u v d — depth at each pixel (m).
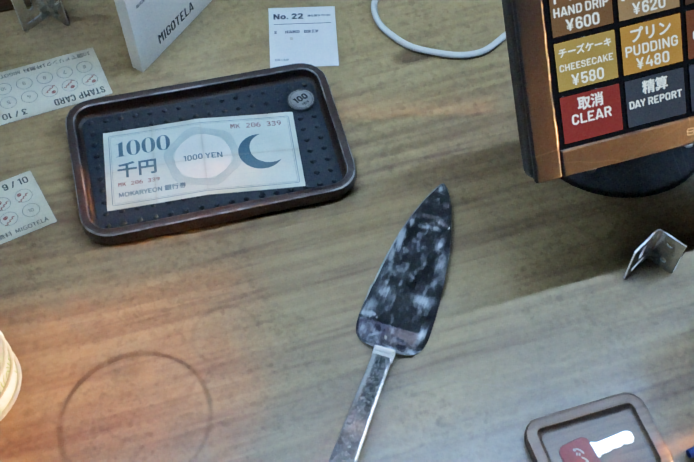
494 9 0.929
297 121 0.850
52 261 0.779
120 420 0.710
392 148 0.842
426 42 0.906
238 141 0.831
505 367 0.735
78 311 0.756
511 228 0.800
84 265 0.777
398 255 0.781
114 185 0.808
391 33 0.904
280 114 0.850
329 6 0.928
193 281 0.771
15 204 0.806
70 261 0.779
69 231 0.794
